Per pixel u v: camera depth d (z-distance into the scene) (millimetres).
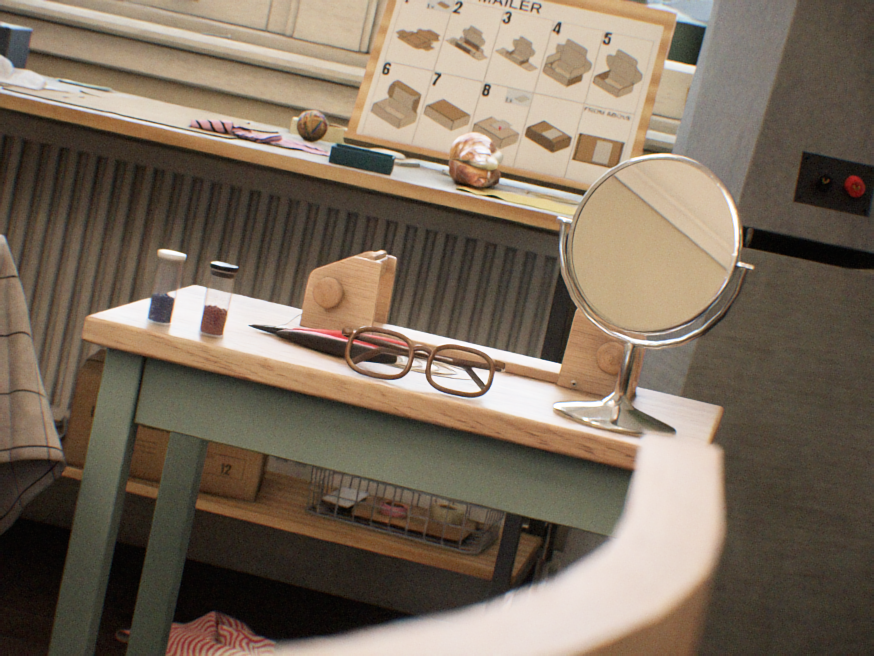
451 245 4077
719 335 2898
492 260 4063
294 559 4238
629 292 2022
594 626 389
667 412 2167
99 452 2047
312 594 4203
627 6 3926
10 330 1990
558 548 4179
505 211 3420
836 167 2927
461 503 3731
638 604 411
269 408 2028
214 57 4190
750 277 2910
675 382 2914
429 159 3838
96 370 3770
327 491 3921
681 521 494
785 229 2919
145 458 3782
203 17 4296
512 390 2103
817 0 2927
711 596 2863
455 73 3895
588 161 3825
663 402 2224
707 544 476
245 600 4069
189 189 4134
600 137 3840
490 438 1999
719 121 3065
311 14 4248
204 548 4263
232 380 2031
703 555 464
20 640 3571
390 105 3879
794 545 2881
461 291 4080
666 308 2005
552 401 2089
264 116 4200
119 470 2046
